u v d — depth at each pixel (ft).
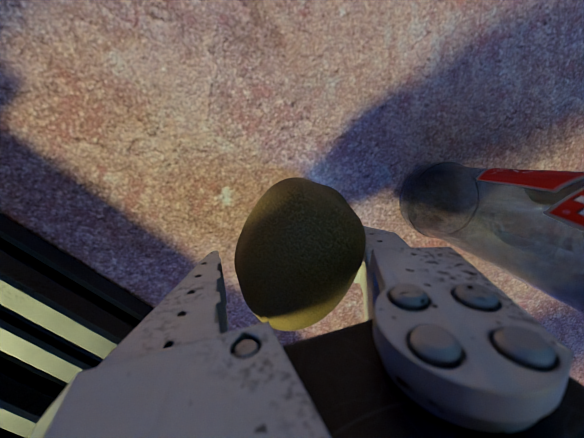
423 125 0.454
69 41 0.358
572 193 0.228
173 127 0.400
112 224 0.421
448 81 0.442
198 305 0.202
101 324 0.366
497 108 0.465
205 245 0.450
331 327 0.525
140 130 0.395
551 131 0.490
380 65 0.421
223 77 0.394
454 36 0.426
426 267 0.165
